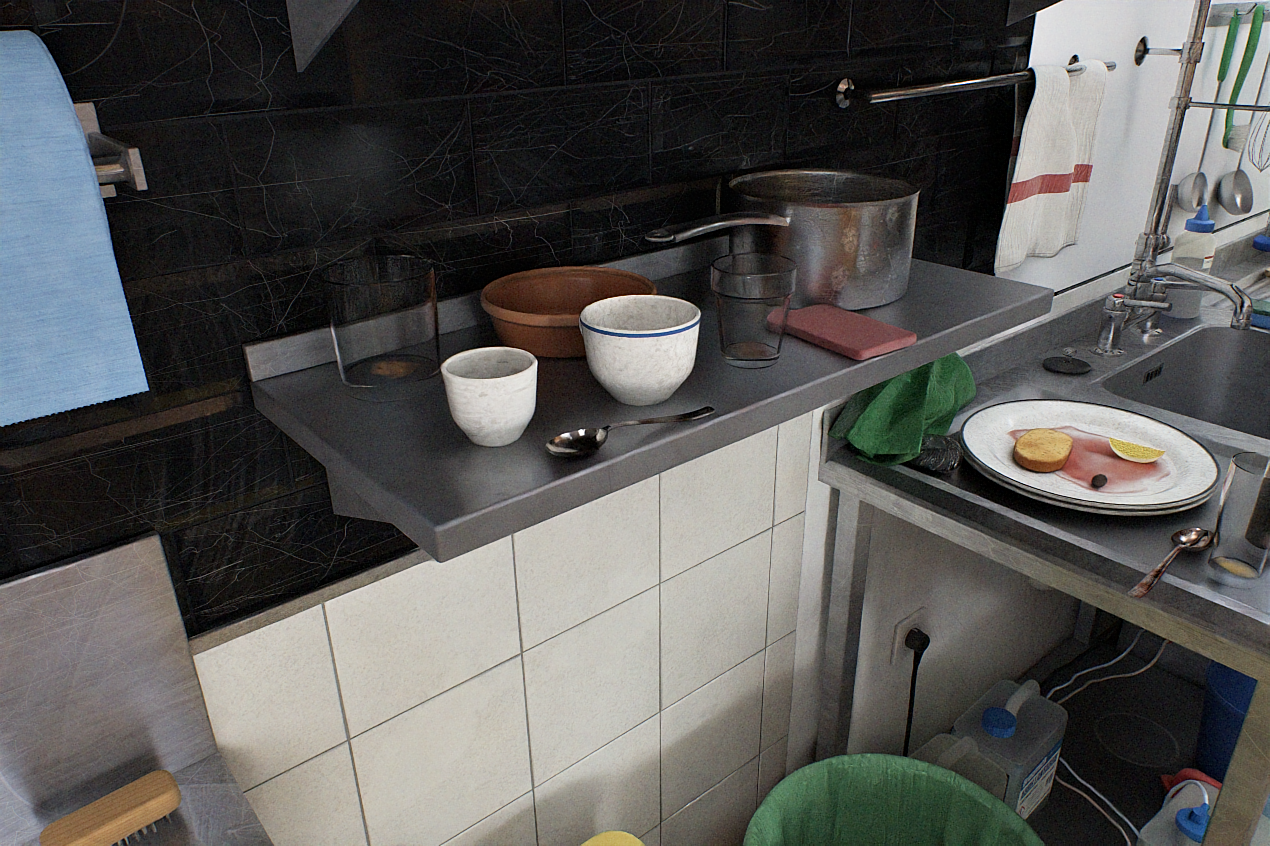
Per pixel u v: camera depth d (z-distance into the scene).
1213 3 1.583
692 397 0.675
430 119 0.754
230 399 0.726
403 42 0.720
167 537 0.730
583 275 0.852
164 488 0.713
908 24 1.096
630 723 1.189
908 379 1.258
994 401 1.404
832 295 0.839
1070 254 1.543
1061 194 1.305
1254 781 0.951
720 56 0.931
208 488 0.735
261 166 0.682
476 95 0.779
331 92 0.698
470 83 0.767
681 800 1.324
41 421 0.643
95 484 0.680
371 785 0.943
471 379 0.574
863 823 1.238
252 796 0.855
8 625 0.661
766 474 1.203
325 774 0.901
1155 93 1.553
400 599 0.890
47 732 0.703
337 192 0.724
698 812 1.364
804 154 1.059
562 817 1.161
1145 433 1.264
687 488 1.111
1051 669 2.018
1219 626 0.917
